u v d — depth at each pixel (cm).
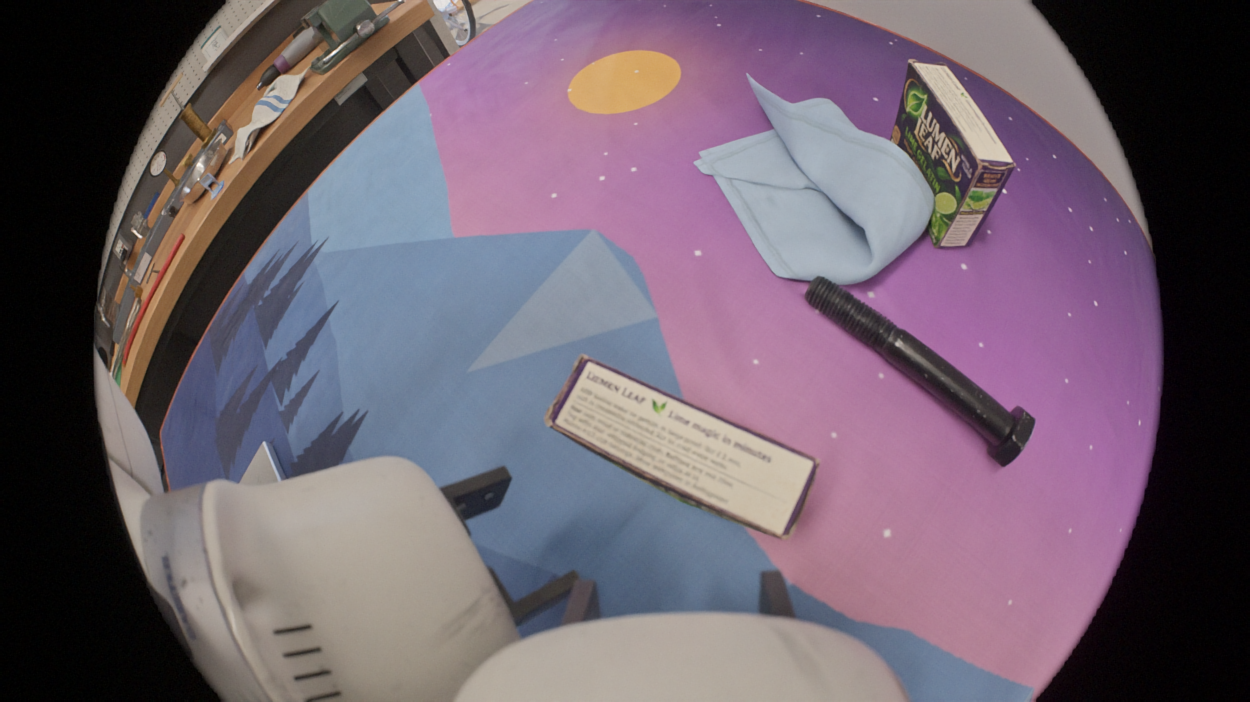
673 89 30.4
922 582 15.7
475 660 7.4
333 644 5.8
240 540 5.9
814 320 21.5
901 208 19.1
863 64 28.2
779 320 21.9
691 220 25.3
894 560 16.5
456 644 7.3
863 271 19.9
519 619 9.6
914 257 21.5
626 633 5.3
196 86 56.2
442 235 29.4
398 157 35.2
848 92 27.1
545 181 29.1
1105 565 11.3
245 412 28.5
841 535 17.5
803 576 17.3
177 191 56.6
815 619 16.4
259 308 32.8
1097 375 16.0
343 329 28.5
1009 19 17.8
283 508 7.4
